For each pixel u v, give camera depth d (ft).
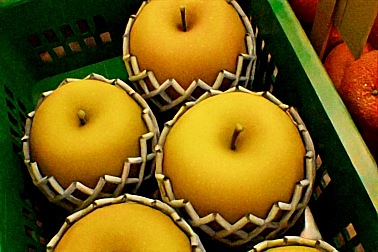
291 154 0.932
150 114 1.101
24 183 1.093
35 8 1.206
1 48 1.241
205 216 0.951
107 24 1.295
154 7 1.131
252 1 1.192
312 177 0.970
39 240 1.056
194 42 1.072
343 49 1.606
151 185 1.188
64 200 1.068
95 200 0.961
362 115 1.302
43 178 1.021
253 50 1.172
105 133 0.995
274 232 0.985
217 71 1.087
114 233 0.876
